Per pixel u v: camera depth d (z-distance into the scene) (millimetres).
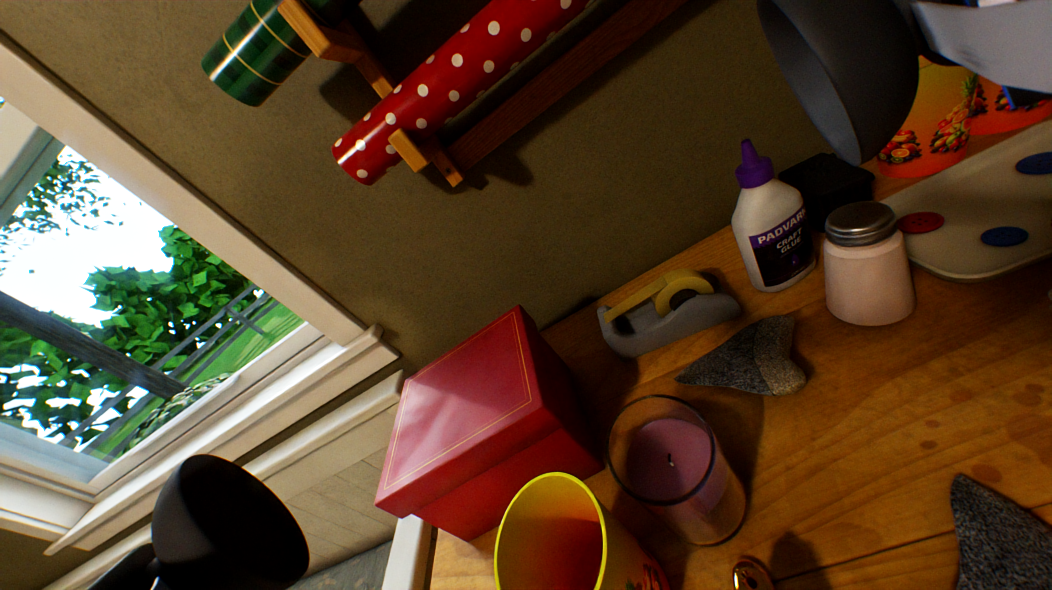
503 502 342
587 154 434
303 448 562
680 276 372
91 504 852
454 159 414
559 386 369
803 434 267
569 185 454
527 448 306
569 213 475
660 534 275
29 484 793
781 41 78
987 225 292
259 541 89
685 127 425
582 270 526
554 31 298
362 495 683
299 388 575
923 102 321
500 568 210
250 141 401
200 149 401
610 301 522
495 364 354
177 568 63
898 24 51
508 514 230
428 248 489
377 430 570
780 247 333
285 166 418
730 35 377
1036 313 239
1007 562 169
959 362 244
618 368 420
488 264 509
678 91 403
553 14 282
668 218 489
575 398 400
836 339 301
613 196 466
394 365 604
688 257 490
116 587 63
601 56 368
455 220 469
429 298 534
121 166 394
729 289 408
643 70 389
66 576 822
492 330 408
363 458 609
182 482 78
